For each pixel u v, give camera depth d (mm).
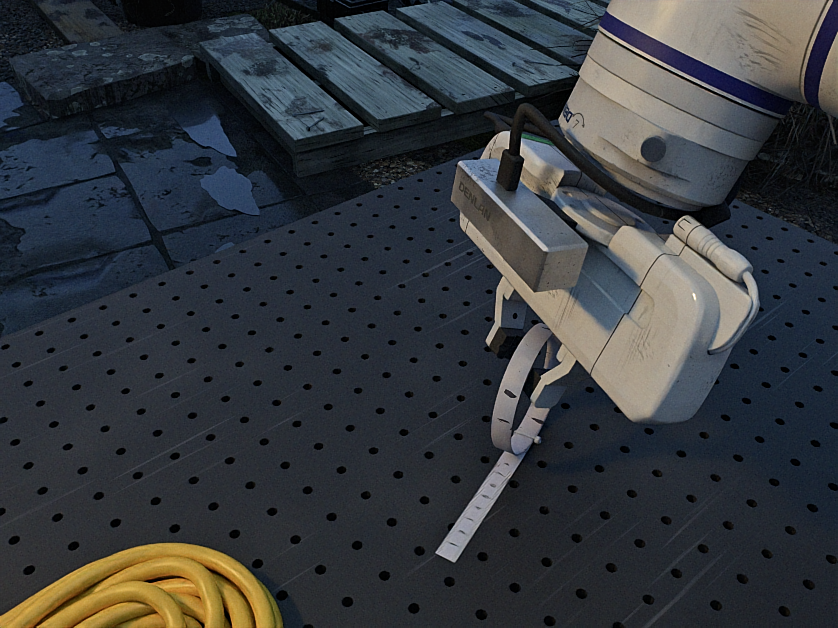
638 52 347
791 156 2420
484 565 432
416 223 713
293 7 3654
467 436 508
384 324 598
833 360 568
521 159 382
